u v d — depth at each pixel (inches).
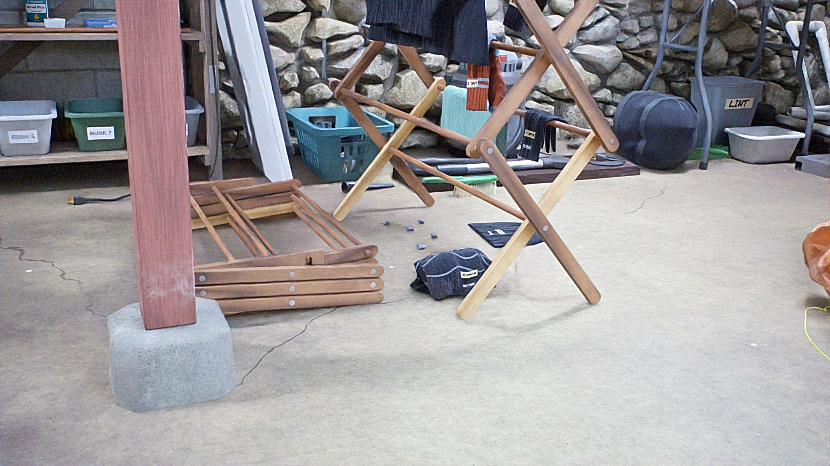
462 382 60.37
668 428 55.34
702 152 127.48
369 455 51.06
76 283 75.52
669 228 98.20
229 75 120.25
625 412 57.13
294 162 122.80
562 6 138.37
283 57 121.75
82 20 110.81
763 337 69.74
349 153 111.89
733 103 139.16
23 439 51.36
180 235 54.83
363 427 54.09
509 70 122.58
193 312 56.88
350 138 123.24
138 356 53.90
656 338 68.78
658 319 72.53
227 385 57.60
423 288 76.75
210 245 86.64
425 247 88.51
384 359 63.39
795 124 145.10
